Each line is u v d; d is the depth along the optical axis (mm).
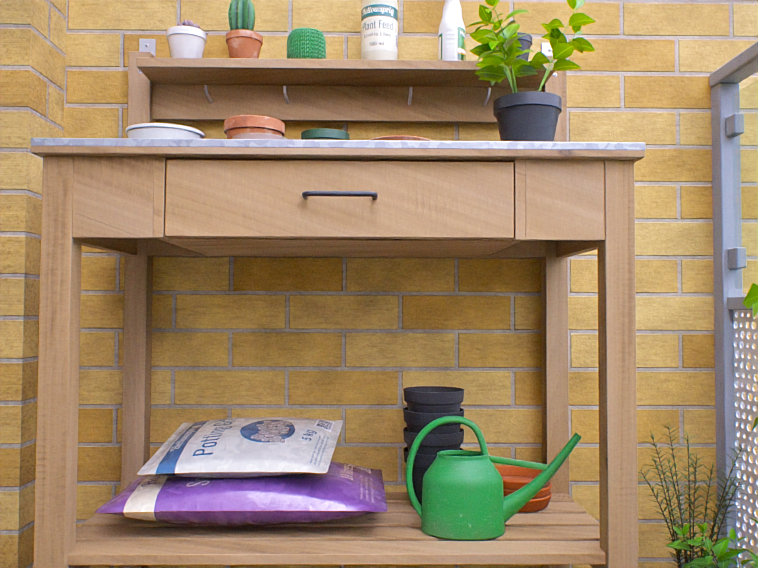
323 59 1328
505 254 1403
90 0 1456
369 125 1456
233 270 1439
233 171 1048
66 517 1026
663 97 1468
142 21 1456
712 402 1444
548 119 1142
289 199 1048
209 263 1439
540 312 1446
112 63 1452
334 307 1440
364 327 1439
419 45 1464
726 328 1411
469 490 1103
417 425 1267
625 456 1039
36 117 1327
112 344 1430
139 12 1457
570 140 1461
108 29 1455
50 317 1033
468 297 1445
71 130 1445
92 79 1450
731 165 1424
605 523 1045
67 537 1030
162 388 1428
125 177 1045
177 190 1045
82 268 1435
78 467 1419
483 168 1054
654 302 1451
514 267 1449
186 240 1086
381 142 1035
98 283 1434
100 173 1045
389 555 1039
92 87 1449
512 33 1148
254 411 1429
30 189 1304
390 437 1431
